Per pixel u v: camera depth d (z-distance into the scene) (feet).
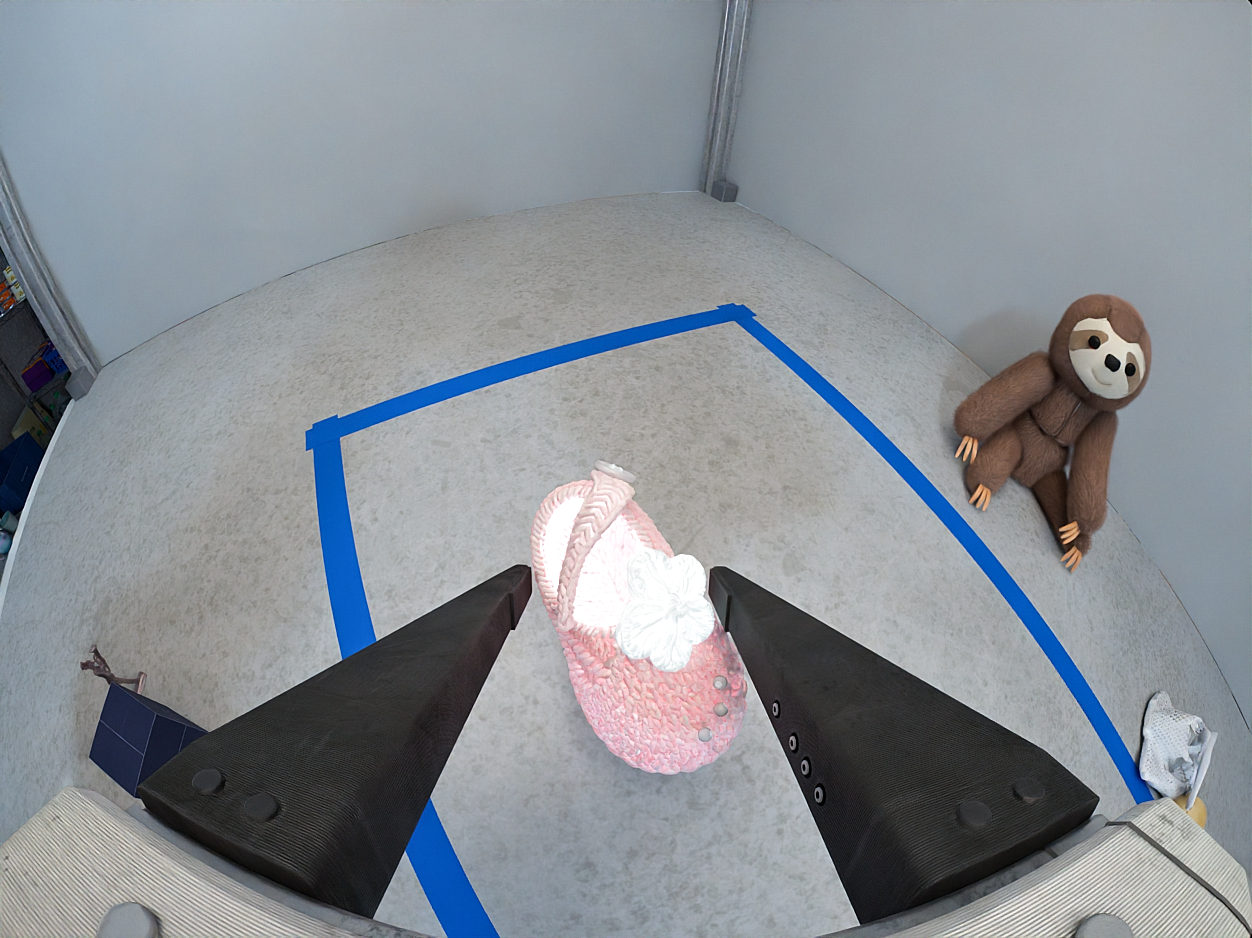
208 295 1.684
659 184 2.644
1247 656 0.507
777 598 0.360
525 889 0.561
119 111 0.758
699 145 2.523
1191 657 0.710
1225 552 0.663
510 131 1.980
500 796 0.672
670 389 1.376
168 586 0.821
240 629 0.797
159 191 1.162
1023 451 1.151
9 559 0.698
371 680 0.210
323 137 1.513
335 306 1.662
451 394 1.316
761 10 1.687
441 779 0.678
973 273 1.531
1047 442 1.061
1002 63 0.892
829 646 0.261
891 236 1.844
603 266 1.888
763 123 2.178
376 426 1.223
